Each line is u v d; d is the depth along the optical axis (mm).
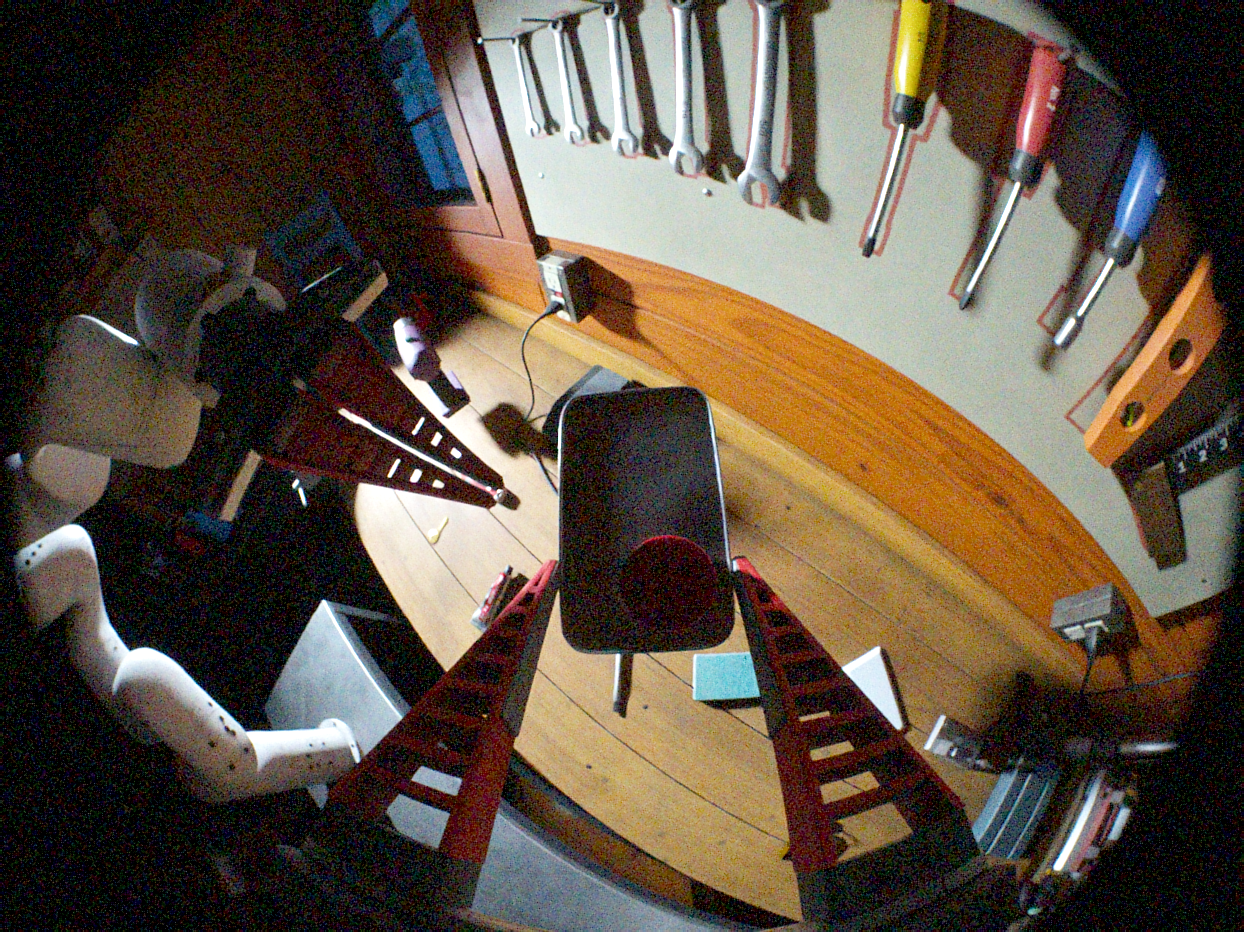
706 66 144
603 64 176
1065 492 152
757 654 84
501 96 250
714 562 122
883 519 417
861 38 68
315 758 244
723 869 243
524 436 629
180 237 294
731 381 485
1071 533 173
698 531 126
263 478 740
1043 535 213
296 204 601
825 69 102
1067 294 84
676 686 401
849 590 430
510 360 741
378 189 663
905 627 383
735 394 501
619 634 116
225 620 619
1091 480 120
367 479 108
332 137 540
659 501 132
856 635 395
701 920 185
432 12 144
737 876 232
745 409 511
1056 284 88
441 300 1022
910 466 344
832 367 342
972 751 213
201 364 77
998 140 61
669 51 144
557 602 475
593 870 253
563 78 197
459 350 790
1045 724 179
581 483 137
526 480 582
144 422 66
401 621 666
